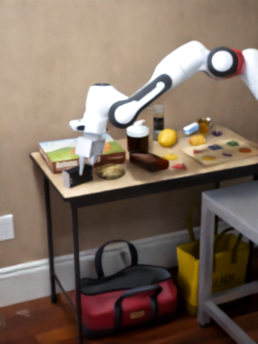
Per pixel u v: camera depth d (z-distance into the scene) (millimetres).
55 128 2818
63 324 2884
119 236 3145
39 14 2618
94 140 2415
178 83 2376
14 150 2782
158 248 3239
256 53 2348
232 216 2454
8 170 2804
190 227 2936
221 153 2727
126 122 2321
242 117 3174
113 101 2382
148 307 2772
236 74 2344
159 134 2819
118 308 2718
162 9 2814
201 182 2624
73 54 2731
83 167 2447
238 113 3157
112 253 3143
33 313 2961
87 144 2402
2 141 2747
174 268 3299
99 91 2374
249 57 2338
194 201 3243
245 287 2887
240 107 3149
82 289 2914
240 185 2683
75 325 2877
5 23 2579
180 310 2971
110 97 2399
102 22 2731
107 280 2956
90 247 3103
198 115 3074
